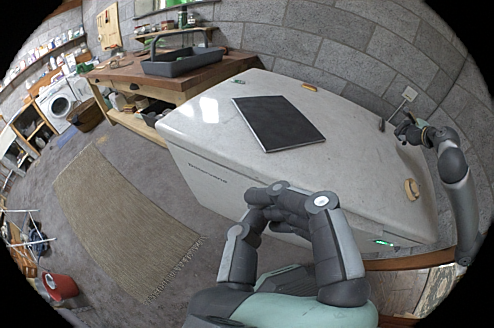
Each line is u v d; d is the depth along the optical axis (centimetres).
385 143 40.7
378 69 49.1
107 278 53.0
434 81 28.9
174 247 82.4
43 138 116.4
